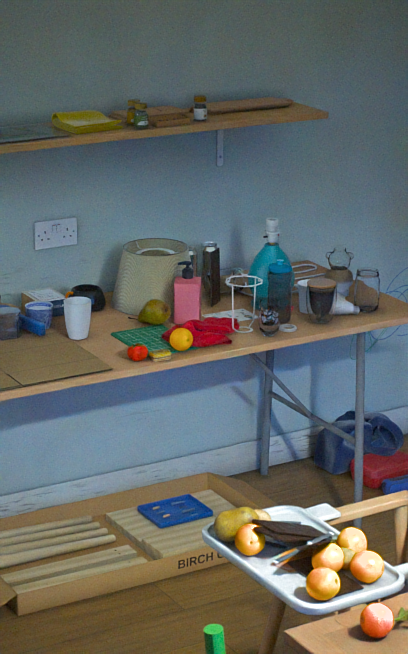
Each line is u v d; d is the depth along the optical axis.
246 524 3.265
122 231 5.046
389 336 5.744
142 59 4.914
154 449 5.341
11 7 4.638
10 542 4.923
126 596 4.665
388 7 5.346
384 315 4.847
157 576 4.760
